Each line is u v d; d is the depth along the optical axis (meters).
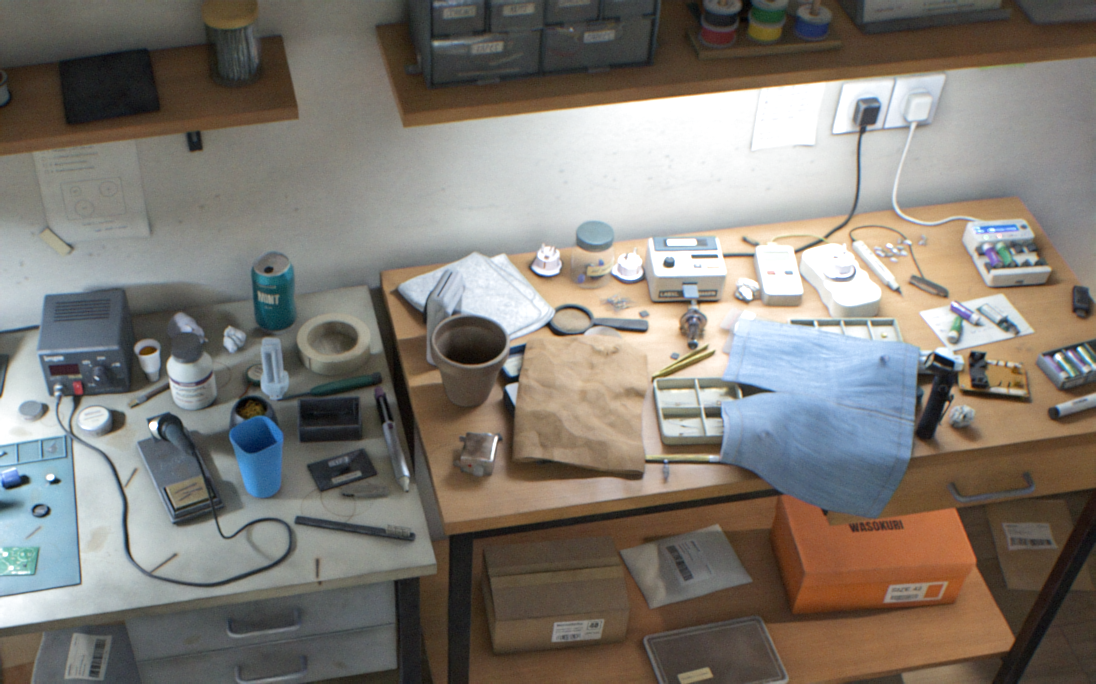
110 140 1.775
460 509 1.904
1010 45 1.852
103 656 2.526
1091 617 2.735
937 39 1.862
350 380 2.068
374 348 2.133
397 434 1.997
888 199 2.296
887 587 2.506
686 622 2.544
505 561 2.500
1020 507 2.905
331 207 2.128
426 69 1.789
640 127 2.108
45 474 1.983
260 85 1.817
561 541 2.534
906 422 1.965
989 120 2.203
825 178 2.241
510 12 1.729
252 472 1.898
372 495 1.945
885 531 2.508
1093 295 2.552
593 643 2.512
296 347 2.138
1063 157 2.286
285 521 1.924
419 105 1.781
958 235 2.247
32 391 2.092
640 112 2.088
